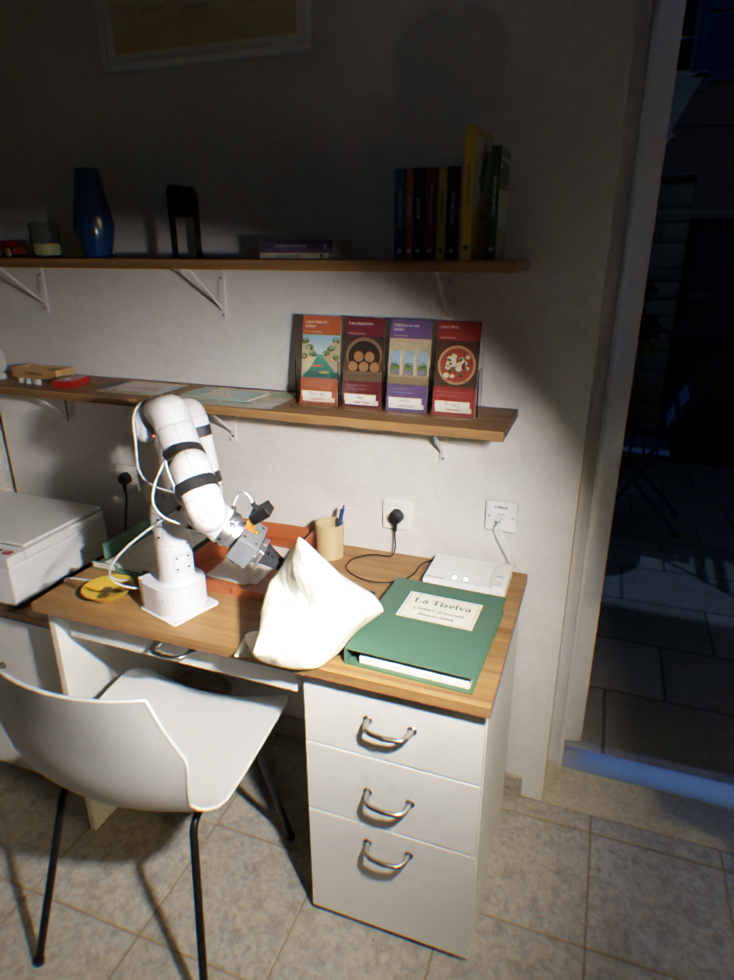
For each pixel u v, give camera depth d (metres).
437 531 1.723
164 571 1.432
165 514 1.382
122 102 1.632
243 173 1.583
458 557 1.665
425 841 1.380
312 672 1.293
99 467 2.068
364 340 1.508
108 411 1.979
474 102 1.359
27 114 1.737
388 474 1.718
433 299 1.524
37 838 1.781
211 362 1.793
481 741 1.241
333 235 1.557
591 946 1.504
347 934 1.531
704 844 1.760
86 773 1.228
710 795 1.905
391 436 1.678
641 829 1.807
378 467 1.721
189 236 1.690
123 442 1.999
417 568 1.676
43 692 1.142
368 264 1.324
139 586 1.598
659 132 1.486
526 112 1.332
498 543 1.673
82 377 1.812
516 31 1.292
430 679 1.245
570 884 1.650
